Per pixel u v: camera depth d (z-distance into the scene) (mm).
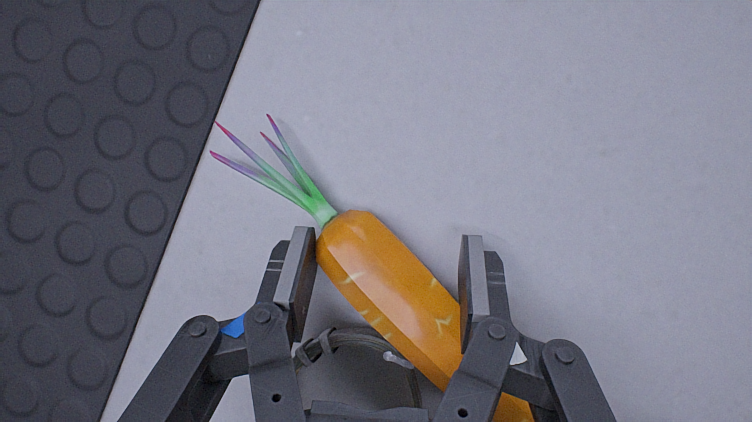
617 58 197
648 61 195
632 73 196
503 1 200
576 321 202
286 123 211
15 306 223
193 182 216
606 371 202
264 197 213
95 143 216
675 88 195
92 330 220
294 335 175
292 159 197
